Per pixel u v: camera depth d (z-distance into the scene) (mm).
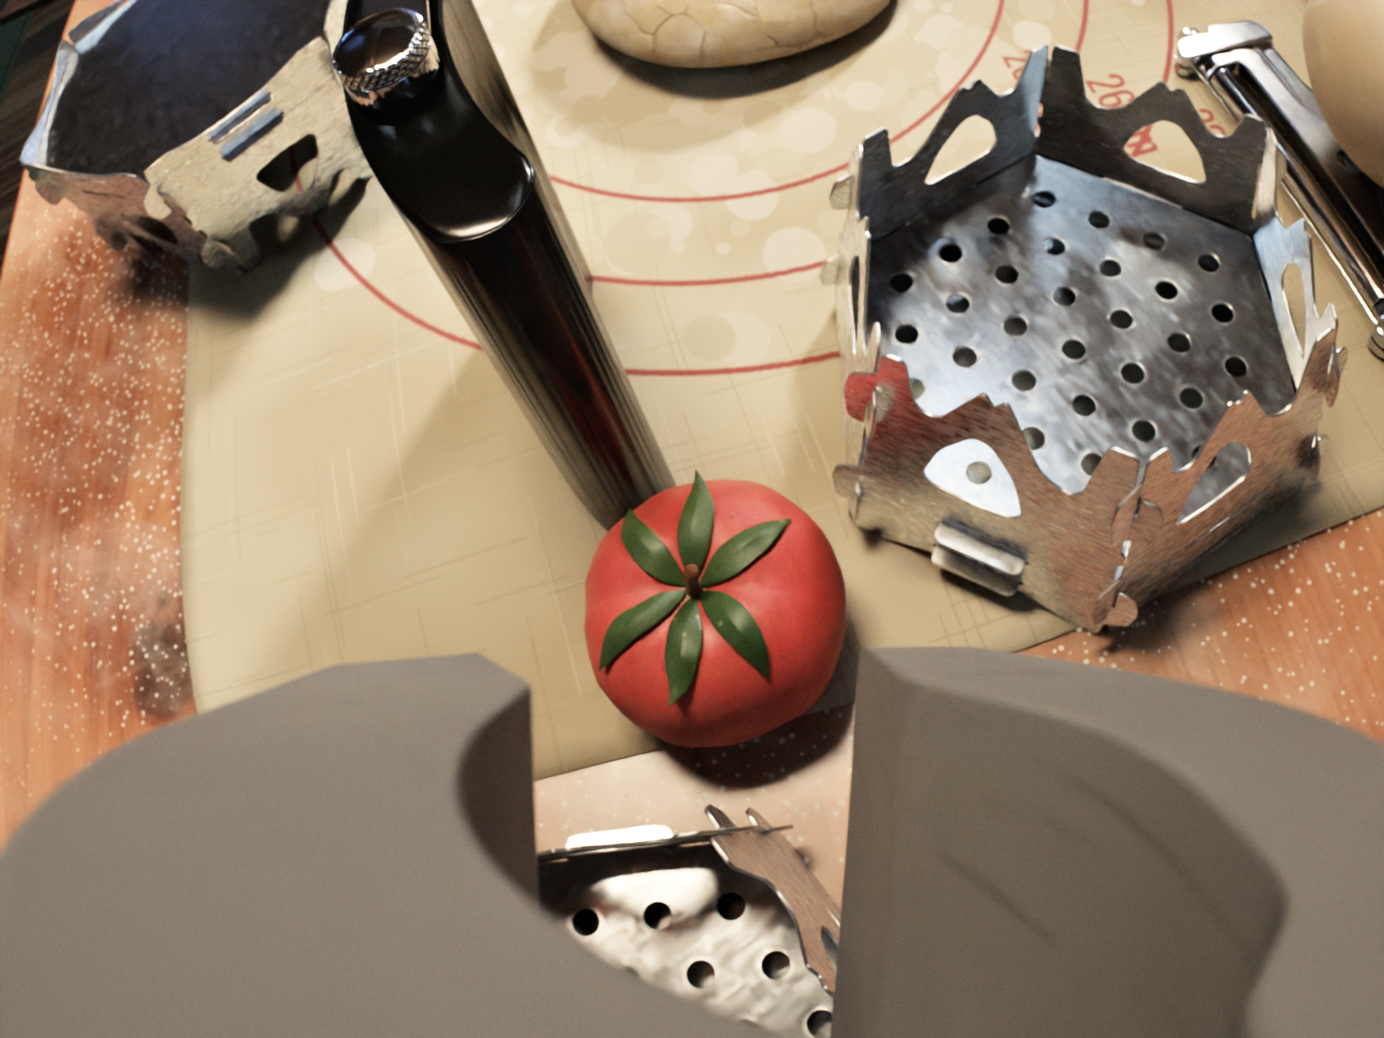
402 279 338
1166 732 63
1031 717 72
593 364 222
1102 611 241
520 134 261
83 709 296
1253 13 329
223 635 296
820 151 331
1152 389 260
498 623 284
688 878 232
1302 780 53
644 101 353
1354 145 253
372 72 187
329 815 51
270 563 304
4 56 2138
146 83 320
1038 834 71
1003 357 270
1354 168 286
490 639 282
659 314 315
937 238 288
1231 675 245
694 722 231
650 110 351
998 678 85
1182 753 59
